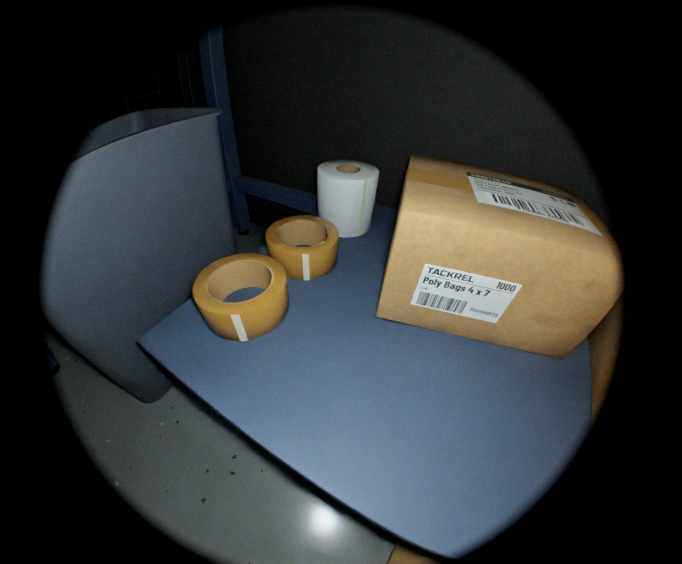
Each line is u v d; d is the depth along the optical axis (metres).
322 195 0.436
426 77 0.410
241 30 0.500
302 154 0.643
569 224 0.231
